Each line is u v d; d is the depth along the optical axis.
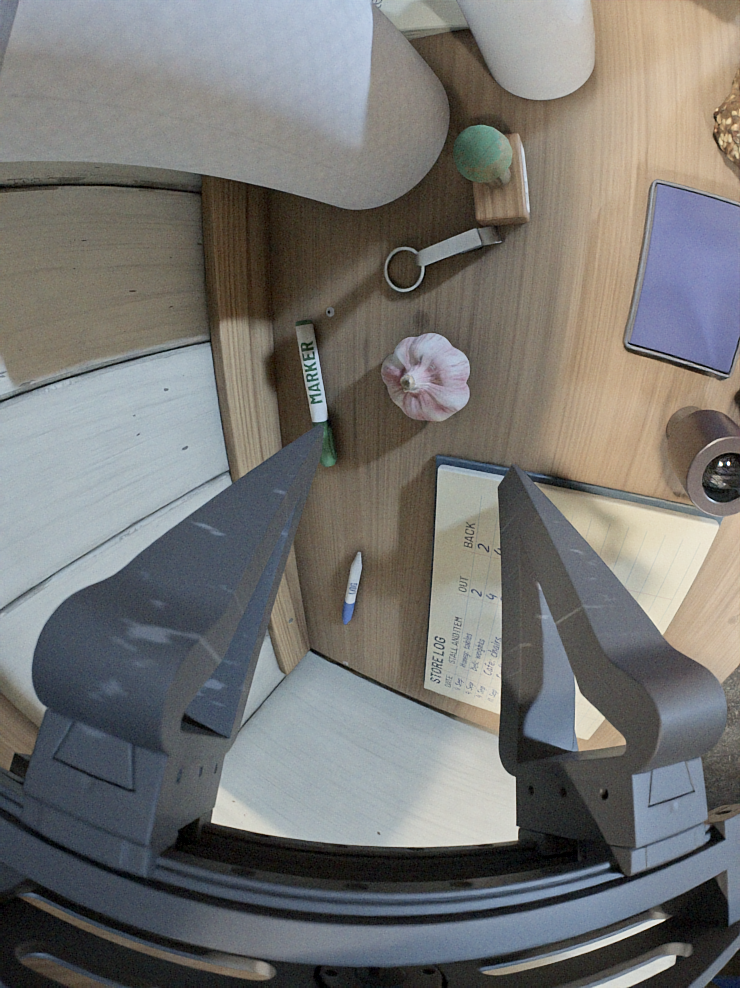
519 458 0.253
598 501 0.224
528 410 0.235
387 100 0.120
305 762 0.399
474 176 0.136
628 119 0.122
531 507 0.084
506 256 0.197
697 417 0.149
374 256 0.235
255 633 0.073
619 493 0.223
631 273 0.166
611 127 0.129
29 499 0.169
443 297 0.228
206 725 0.064
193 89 0.069
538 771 0.061
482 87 0.147
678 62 0.087
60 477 0.186
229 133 0.096
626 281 0.170
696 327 0.152
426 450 0.287
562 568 0.069
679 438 0.154
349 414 0.307
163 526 0.273
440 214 0.202
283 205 0.245
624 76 0.108
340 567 0.403
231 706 0.066
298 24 0.065
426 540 0.327
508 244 0.193
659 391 0.187
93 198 0.146
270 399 0.329
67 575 0.201
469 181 0.183
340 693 0.495
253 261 0.259
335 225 0.236
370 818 0.340
